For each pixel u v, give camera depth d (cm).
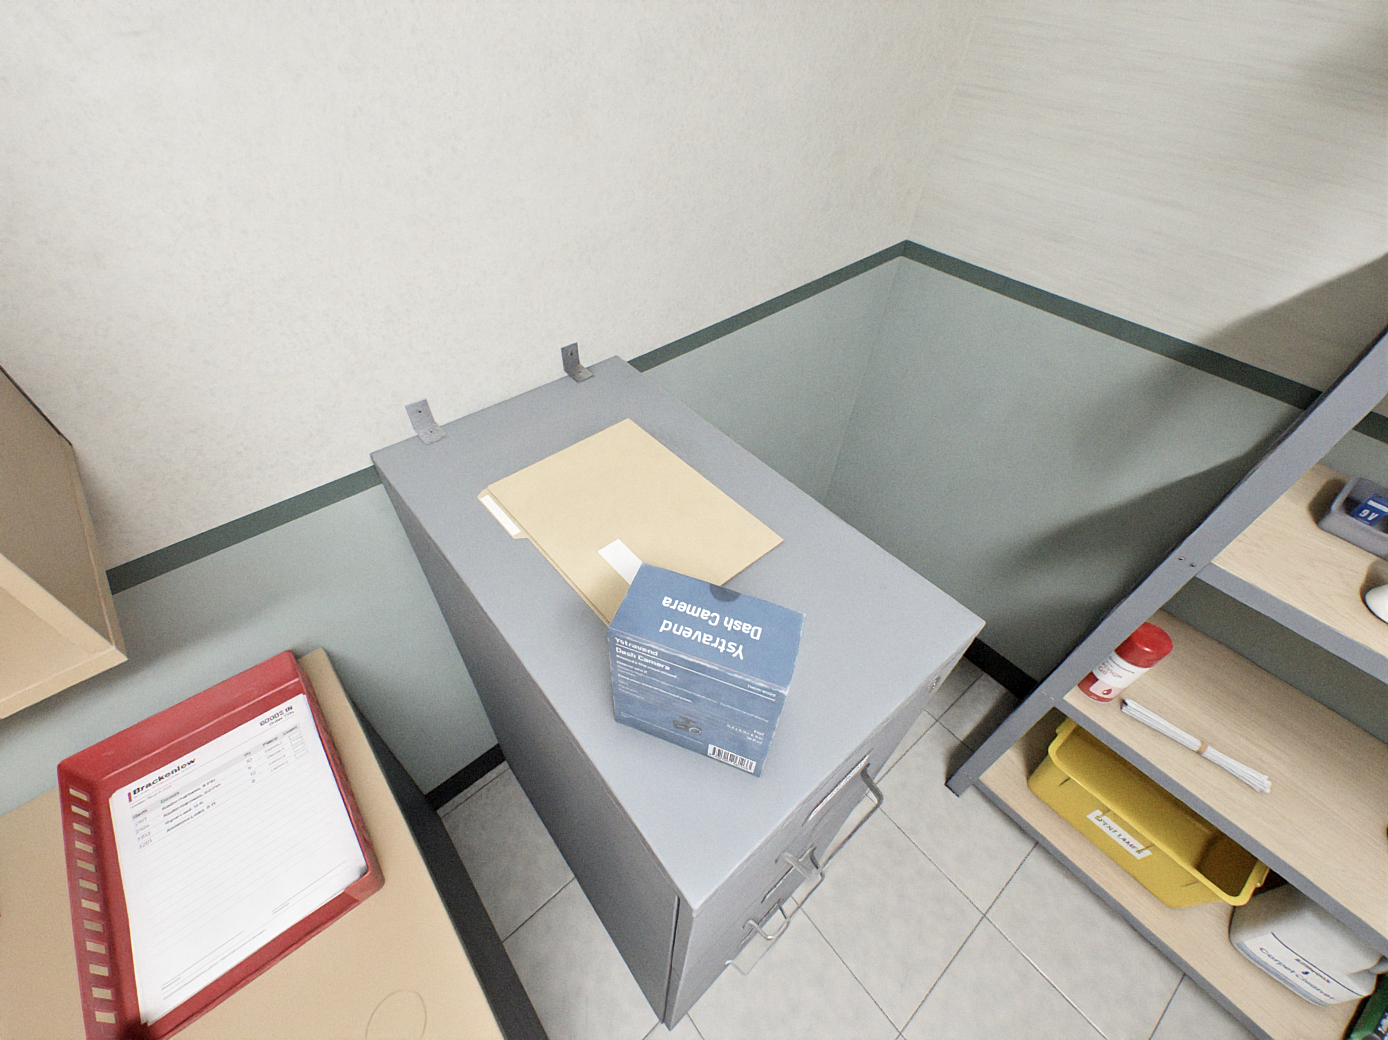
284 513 78.2
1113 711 112.6
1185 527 119.2
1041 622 153.2
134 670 78.1
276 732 83.9
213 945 67.9
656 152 82.6
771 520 72.0
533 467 77.4
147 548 70.5
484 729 140.3
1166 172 98.8
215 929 68.9
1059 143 107.5
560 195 77.2
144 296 57.6
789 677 41.3
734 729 46.9
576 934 131.0
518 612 62.3
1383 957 107.0
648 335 100.8
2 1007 64.4
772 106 90.9
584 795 65.3
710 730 48.5
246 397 67.7
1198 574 86.9
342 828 75.7
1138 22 93.9
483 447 80.4
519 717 82.7
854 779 70.7
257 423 69.9
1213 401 107.1
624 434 82.4
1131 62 96.4
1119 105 99.6
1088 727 112.7
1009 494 143.6
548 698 56.0
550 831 136.8
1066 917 135.6
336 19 55.2
